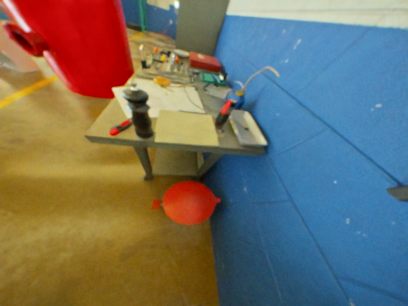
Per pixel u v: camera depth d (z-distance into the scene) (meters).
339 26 0.298
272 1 0.542
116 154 1.206
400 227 0.194
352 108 0.261
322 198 0.294
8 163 0.954
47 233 0.749
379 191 0.217
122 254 0.758
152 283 0.706
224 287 0.671
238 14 0.876
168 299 0.680
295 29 0.415
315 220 0.303
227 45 1.023
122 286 0.676
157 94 0.560
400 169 0.199
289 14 0.445
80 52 1.254
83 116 1.445
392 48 0.220
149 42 4.639
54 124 1.284
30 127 1.201
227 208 0.732
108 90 1.676
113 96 1.776
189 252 0.832
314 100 0.334
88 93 1.666
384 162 0.215
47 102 1.470
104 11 1.118
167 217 0.941
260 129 0.529
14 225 0.741
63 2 0.968
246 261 0.525
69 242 0.743
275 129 0.451
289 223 0.365
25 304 0.579
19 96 1.437
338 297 0.251
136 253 0.774
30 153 1.039
